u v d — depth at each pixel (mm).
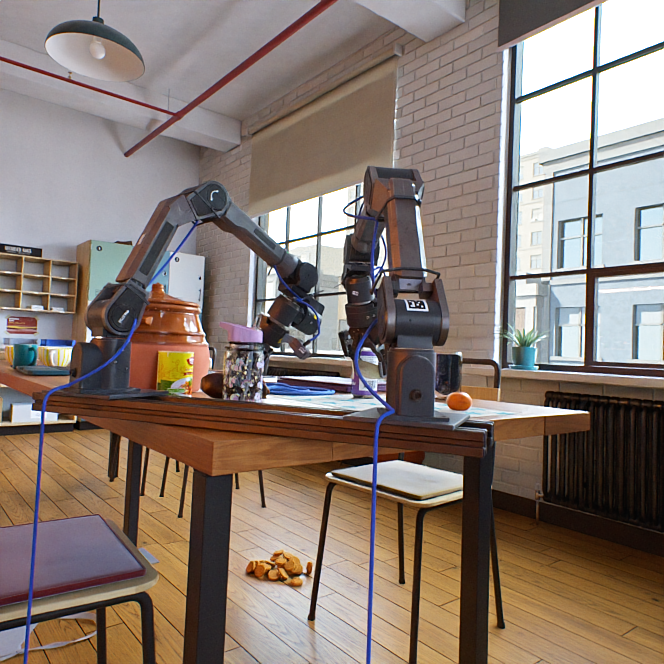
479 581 1319
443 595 1978
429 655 1585
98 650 1274
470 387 1874
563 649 1654
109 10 3995
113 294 953
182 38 4305
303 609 1829
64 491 3147
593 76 2946
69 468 3712
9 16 4136
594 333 2863
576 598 2007
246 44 4347
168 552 2282
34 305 5213
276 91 5109
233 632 1668
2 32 4355
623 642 1714
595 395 2647
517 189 3265
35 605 854
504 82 3294
